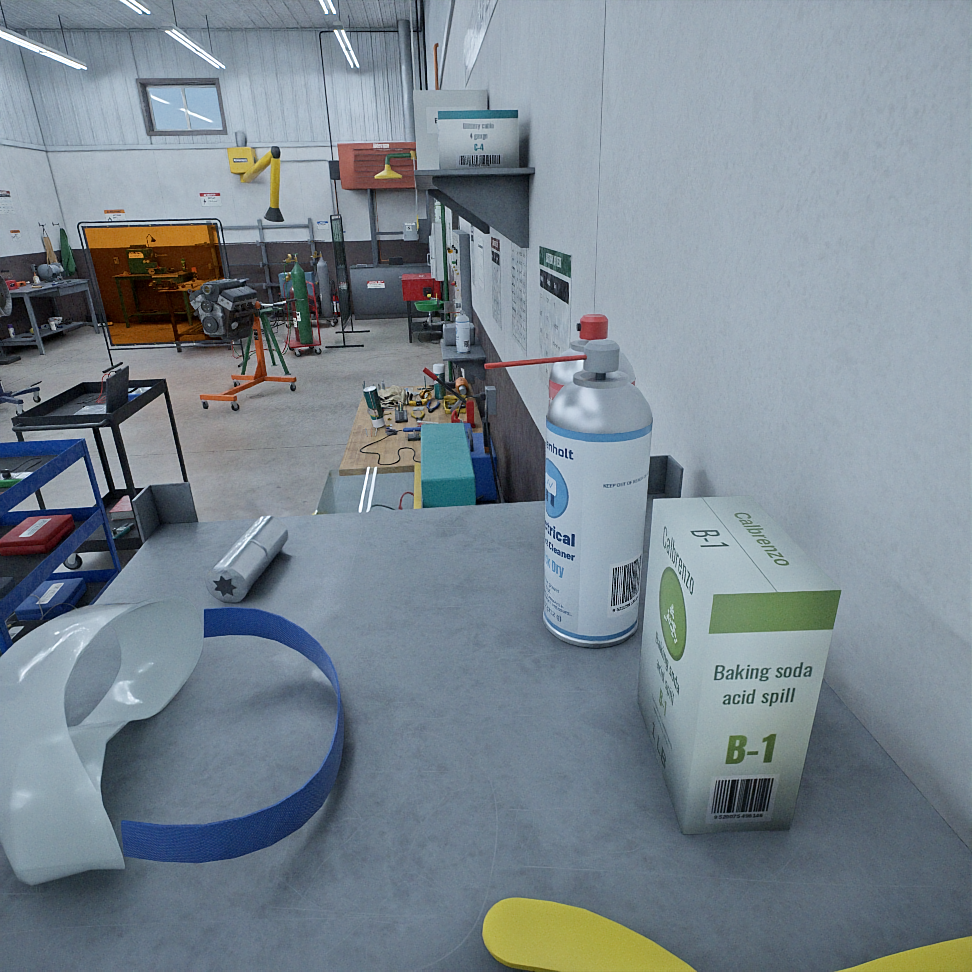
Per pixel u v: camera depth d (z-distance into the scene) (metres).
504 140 1.485
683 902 0.274
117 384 3.507
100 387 4.043
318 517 0.627
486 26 2.205
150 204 11.679
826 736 0.357
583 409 0.378
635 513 0.403
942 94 0.322
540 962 0.242
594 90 0.942
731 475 0.577
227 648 0.441
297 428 6.088
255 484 4.853
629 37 0.778
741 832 0.304
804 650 0.265
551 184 1.289
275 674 0.415
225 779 0.339
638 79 0.756
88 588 3.293
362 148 10.978
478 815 0.315
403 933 0.265
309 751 0.355
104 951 0.261
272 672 0.417
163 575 0.533
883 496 0.382
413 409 3.359
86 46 10.710
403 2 9.677
